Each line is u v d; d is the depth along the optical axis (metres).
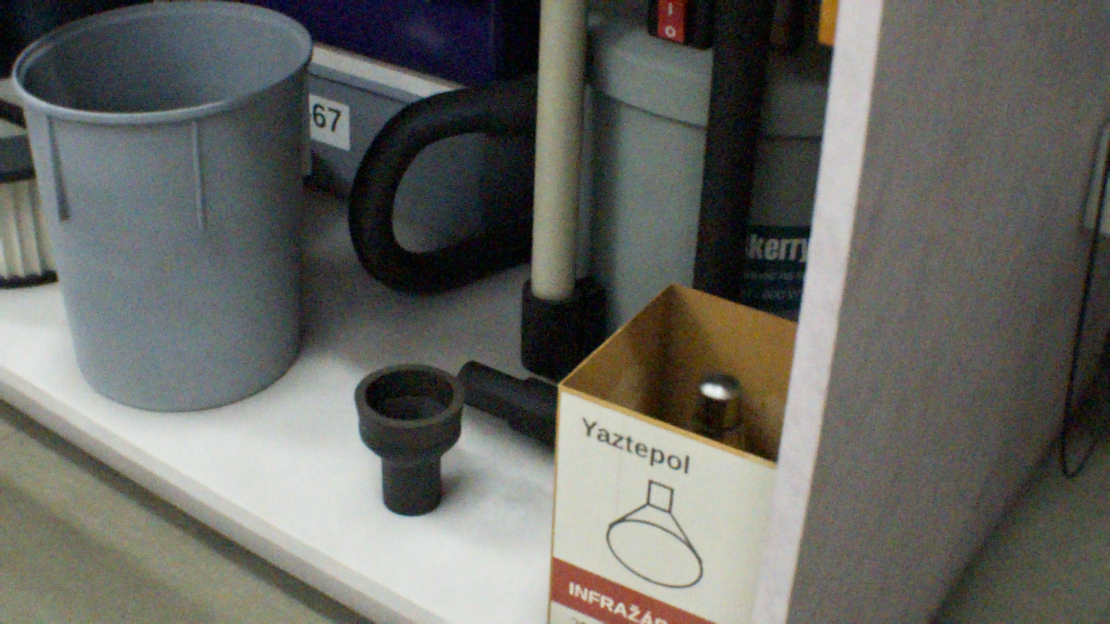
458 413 0.958
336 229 1.332
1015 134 0.779
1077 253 1.048
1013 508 1.163
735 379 0.835
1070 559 1.108
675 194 1.031
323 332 1.187
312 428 1.077
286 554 1.065
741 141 0.956
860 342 0.660
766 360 0.893
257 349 1.090
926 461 0.848
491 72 1.211
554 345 1.109
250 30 1.116
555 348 1.110
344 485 1.022
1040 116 0.817
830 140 0.588
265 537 0.997
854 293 0.630
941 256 0.728
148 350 1.052
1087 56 0.879
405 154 1.093
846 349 0.646
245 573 1.072
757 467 0.760
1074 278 1.069
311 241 1.312
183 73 1.144
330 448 1.057
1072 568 1.099
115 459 1.160
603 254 1.107
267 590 1.058
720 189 0.977
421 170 1.310
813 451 0.661
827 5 0.589
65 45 1.077
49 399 1.104
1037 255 0.926
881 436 0.744
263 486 1.017
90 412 1.081
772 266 1.042
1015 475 1.129
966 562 1.077
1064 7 0.791
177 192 0.980
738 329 0.894
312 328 1.191
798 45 0.968
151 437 1.059
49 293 1.224
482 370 1.083
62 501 1.130
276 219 1.049
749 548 0.788
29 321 1.185
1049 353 1.078
